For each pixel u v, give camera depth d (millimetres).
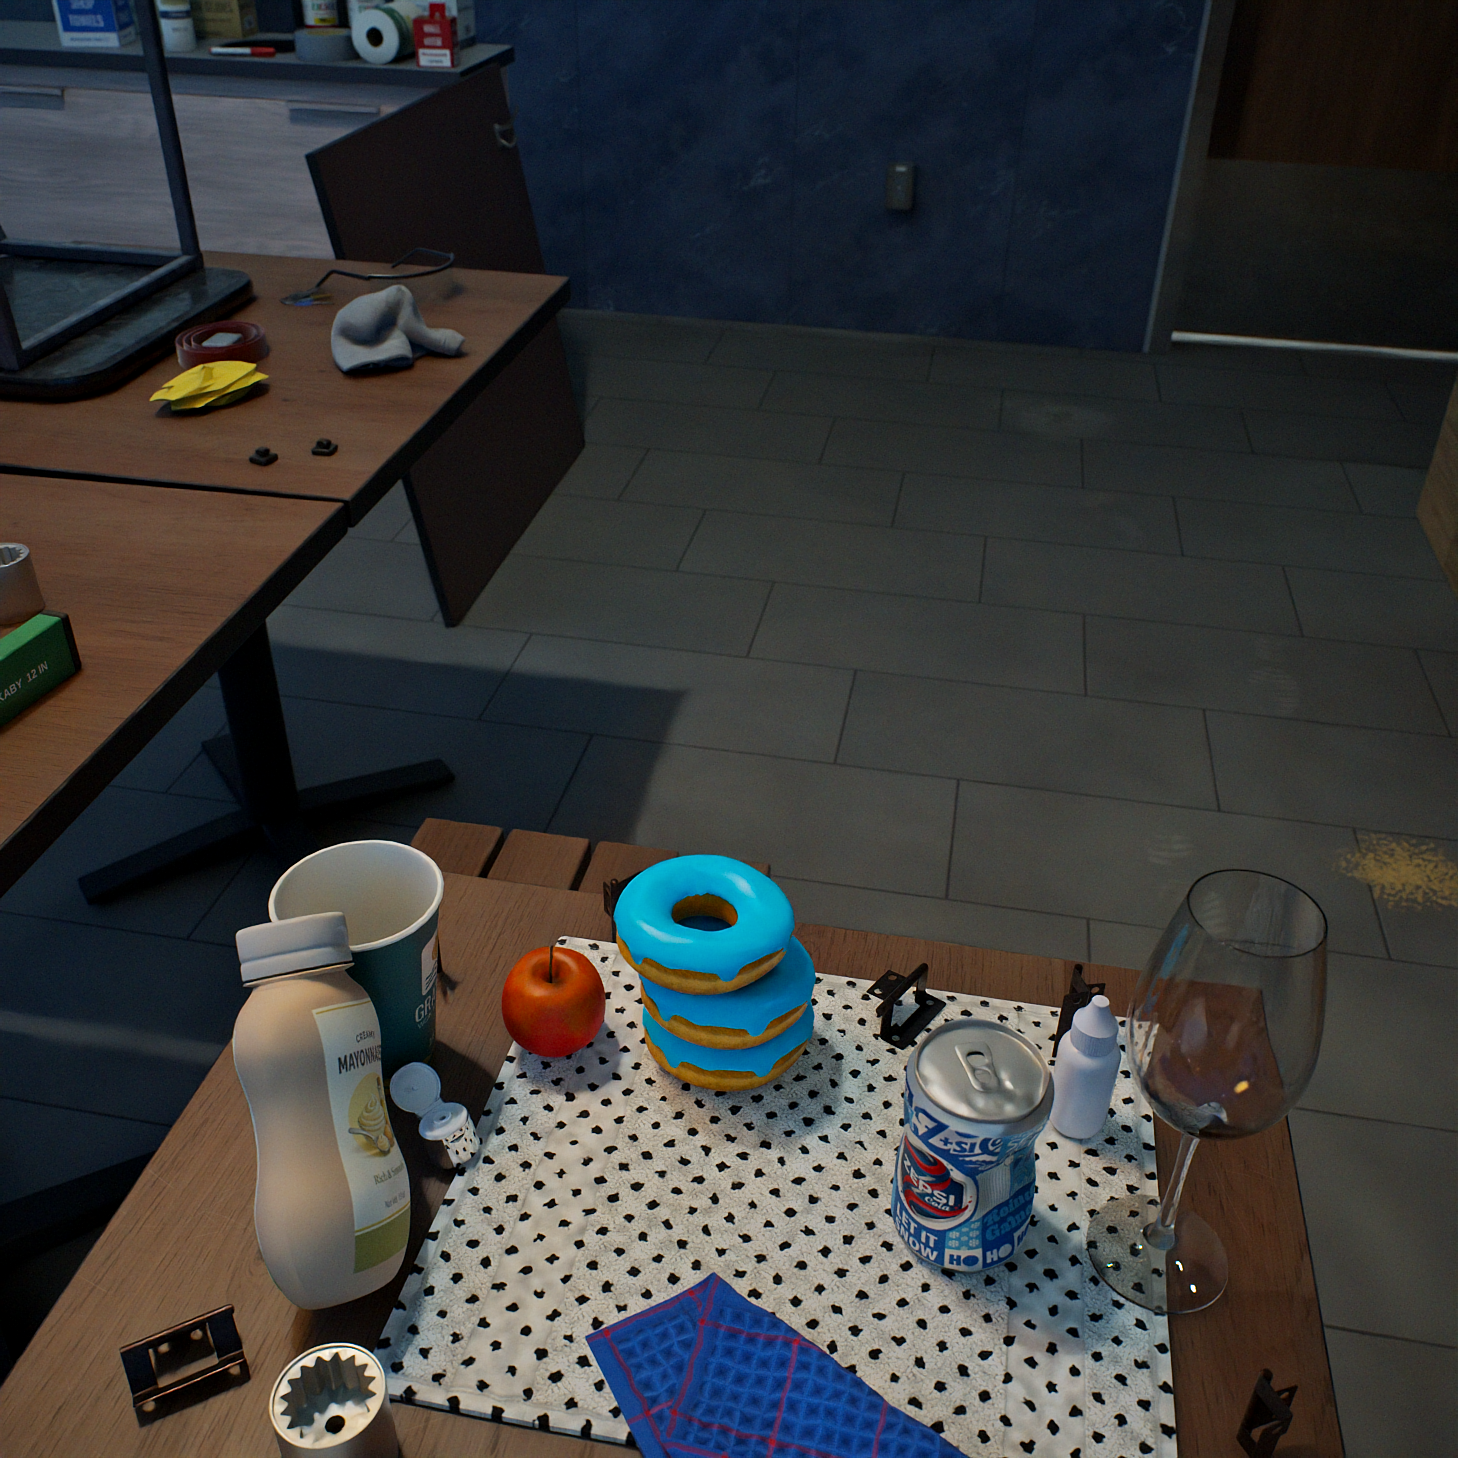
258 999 673
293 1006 666
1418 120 3785
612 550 2993
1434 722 2494
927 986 896
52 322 1713
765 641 2689
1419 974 1962
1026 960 917
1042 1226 743
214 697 2495
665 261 4210
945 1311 701
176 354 1717
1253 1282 722
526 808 2242
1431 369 4017
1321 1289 1548
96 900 2016
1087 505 3220
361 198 2411
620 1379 665
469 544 2783
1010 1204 710
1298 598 2867
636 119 4010
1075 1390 667
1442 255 3947
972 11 3708
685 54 3895
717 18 3831
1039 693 2551
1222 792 2310
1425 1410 1434
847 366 3956
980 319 4127
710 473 3333
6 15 3836
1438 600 2870
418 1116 778
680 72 3922
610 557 2967
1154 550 3036
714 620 2752
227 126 3021
